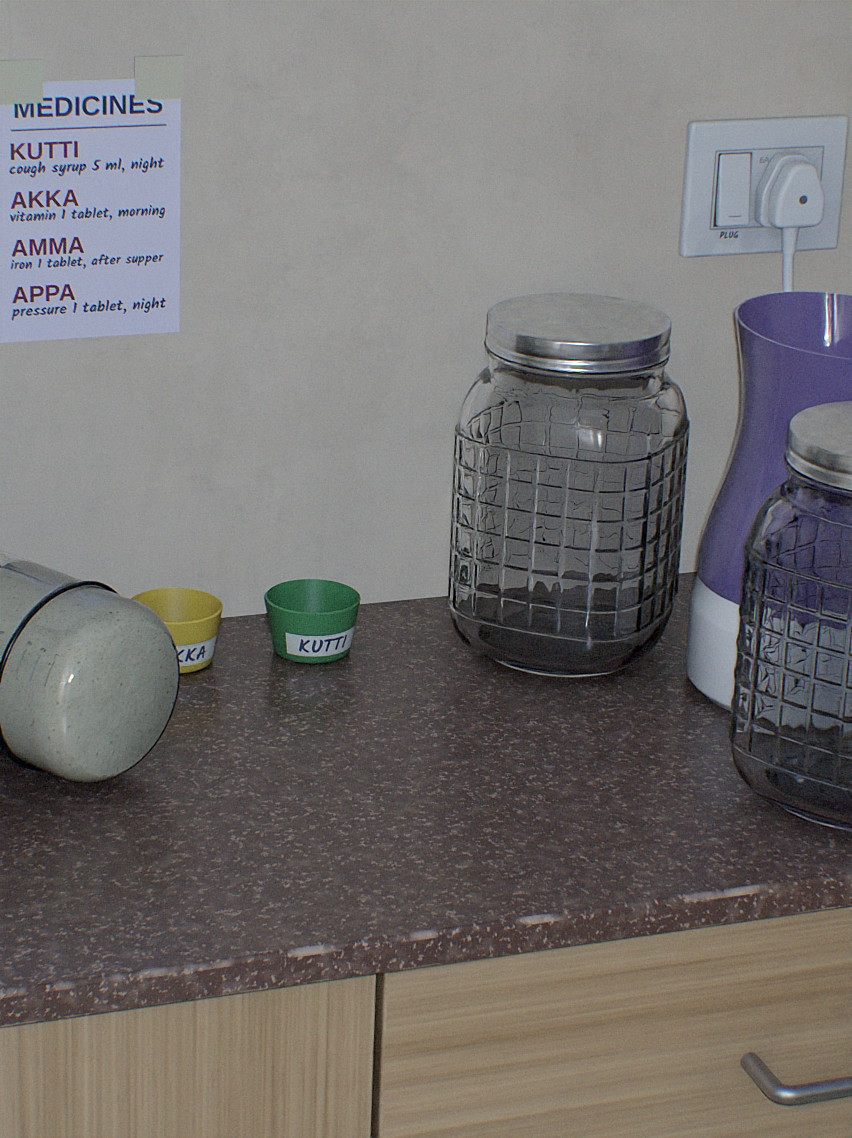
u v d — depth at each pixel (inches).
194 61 62.76
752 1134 58.33
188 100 63.02
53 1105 52.42
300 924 53.33
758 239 68.71
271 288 65.24
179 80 62.71
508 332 62.53
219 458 66.28
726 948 56.44
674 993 56.39
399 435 67.66
